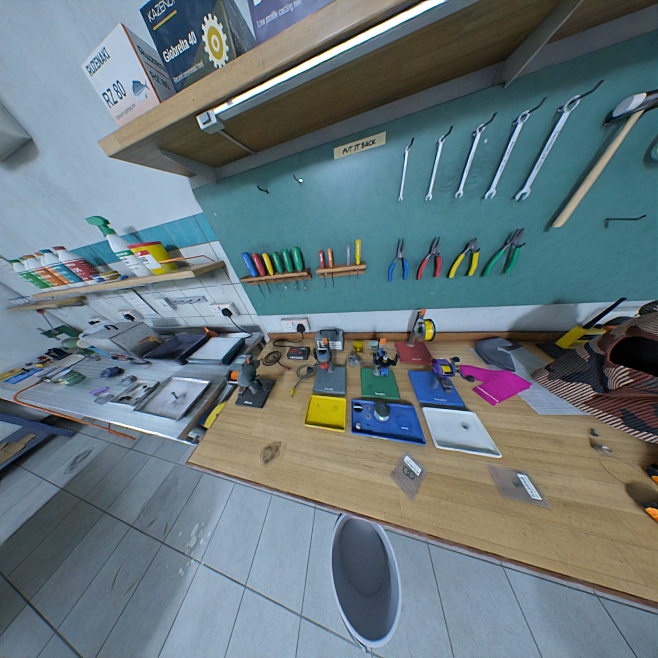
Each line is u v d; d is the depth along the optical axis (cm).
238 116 29.1
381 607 54.6
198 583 70.2
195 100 25.3
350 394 56.6
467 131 32.6
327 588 64.3
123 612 67.3
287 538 76.6
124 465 116.8
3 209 71.5
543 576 59.2
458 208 40.6
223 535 80.7
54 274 77.1
